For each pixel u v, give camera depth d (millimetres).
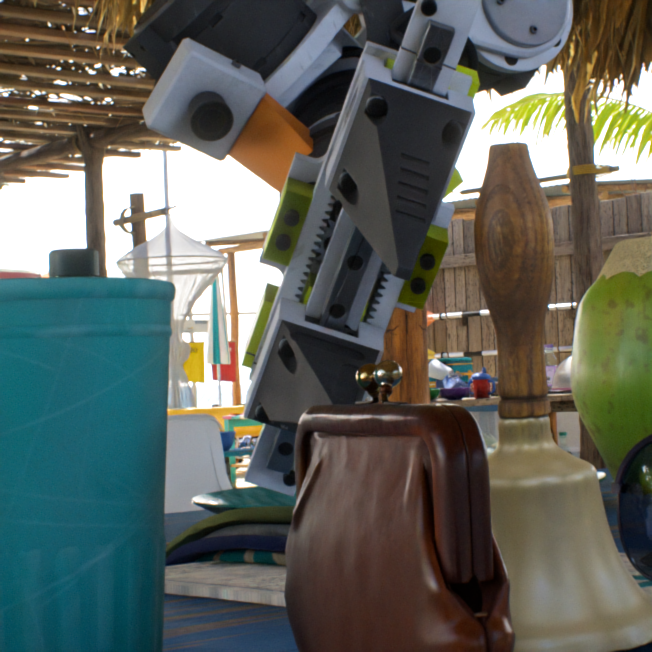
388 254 516
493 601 362
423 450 374
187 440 1865
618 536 852
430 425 367
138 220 6298
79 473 411
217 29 649
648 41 6483
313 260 612
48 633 409
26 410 407
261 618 605
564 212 10562
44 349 407
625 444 1173
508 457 520
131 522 422
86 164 10780
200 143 642
